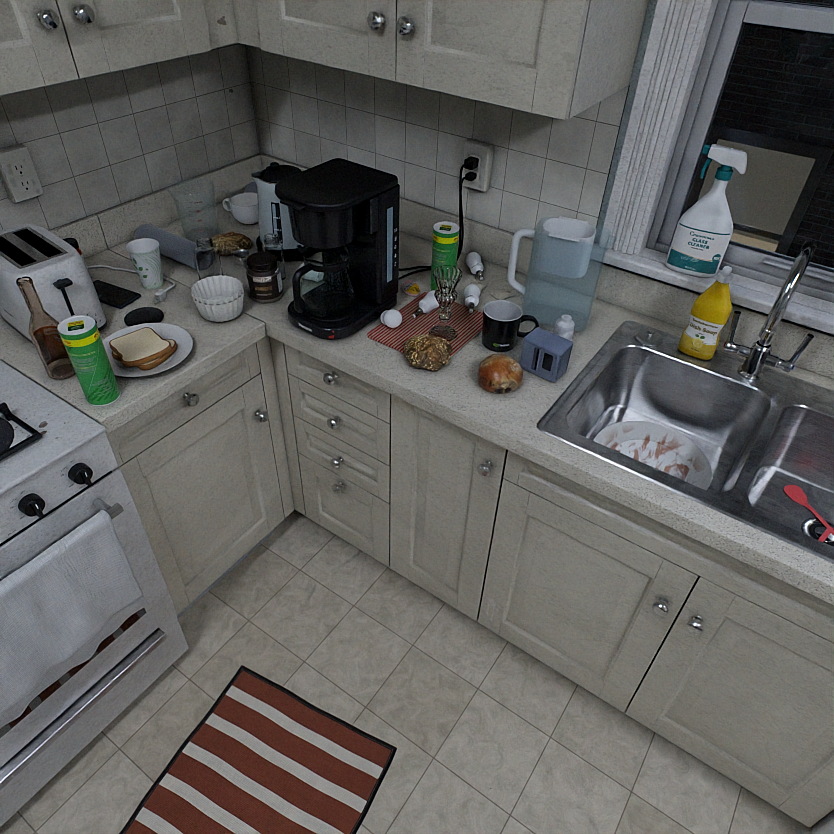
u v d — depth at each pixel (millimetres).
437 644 1936
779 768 1456
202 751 1684
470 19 1206
